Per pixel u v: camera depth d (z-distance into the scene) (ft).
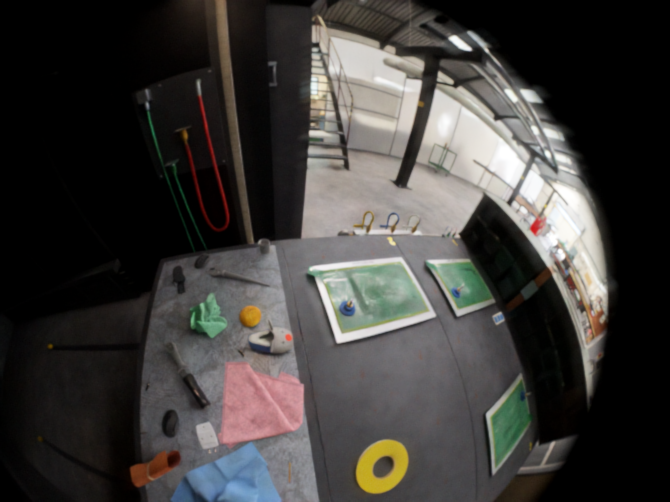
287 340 1.816
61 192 1.832
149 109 1.458
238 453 1.367
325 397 1.641
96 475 2.036
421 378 1.635
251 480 1.173
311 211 6.785
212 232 3.727
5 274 2.232
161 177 2.474
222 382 1.742
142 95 1.167
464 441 1.111
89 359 3.781
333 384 1.704
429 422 1.358
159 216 3.122
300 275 2.427
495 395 1.284
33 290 3.462
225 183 2.867
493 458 0.766
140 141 1.843
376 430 1.416
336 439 1.414
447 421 1.311
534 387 1.011
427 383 1.594
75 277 3.515
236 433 1.447
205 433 1.428
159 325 2.086
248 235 4.012
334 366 1.800
